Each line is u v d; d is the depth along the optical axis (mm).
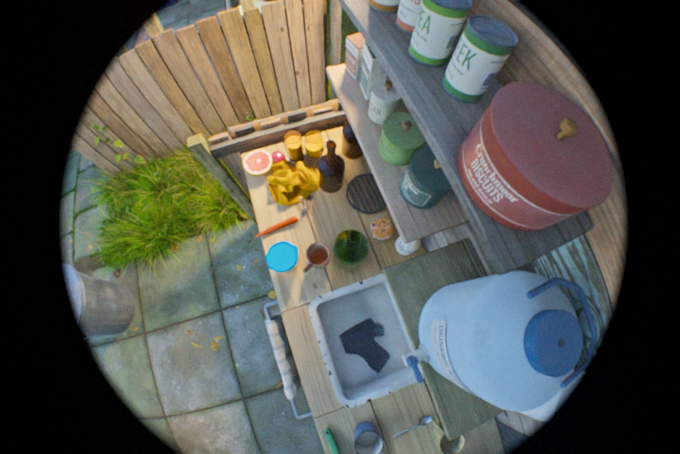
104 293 1353
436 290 605
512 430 645
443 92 386
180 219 1789
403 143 588
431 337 478
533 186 231
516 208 271
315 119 1061
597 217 312
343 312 968
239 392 1486
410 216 614
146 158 1878
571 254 374
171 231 1733
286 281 882
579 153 247
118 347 1518
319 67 1723
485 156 272
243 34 1319
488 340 339
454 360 389
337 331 944
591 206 225
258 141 1053
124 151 1716
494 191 279
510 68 376
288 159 1048
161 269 1722
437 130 358
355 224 962
